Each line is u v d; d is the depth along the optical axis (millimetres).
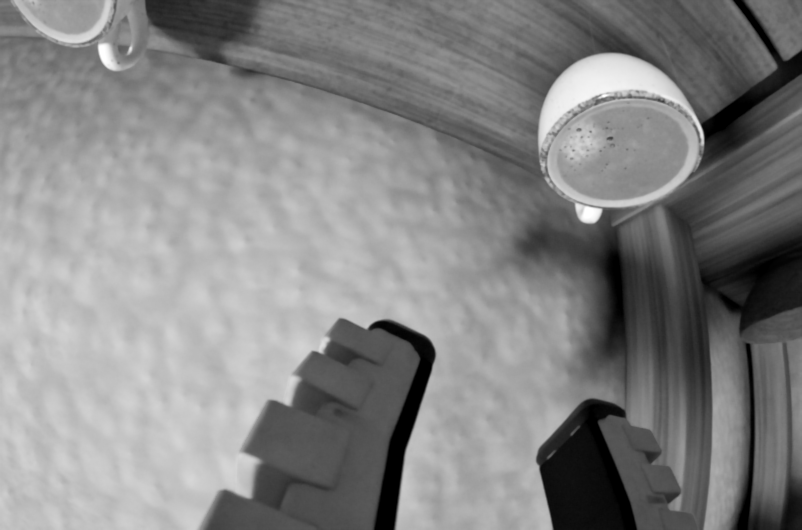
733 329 275
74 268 108
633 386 163
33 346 92
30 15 64
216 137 148
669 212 175
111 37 90
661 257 167
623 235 199
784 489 168
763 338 214
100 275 112
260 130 157
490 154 205
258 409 120
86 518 80
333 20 123
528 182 209
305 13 120
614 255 220
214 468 107
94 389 98
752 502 194
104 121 129
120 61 99
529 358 168
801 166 107
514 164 210
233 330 126
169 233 128
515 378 161
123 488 91
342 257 151
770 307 164
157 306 118
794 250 168
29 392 86
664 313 157
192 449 106
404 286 157
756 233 168
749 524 185
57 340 97
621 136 104
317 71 150
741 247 187
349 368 52
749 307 190
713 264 216
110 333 107
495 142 177
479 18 114
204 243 132
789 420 196
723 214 164
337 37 131
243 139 153
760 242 174
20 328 91
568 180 131
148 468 97
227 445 112
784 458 182
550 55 122
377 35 129
